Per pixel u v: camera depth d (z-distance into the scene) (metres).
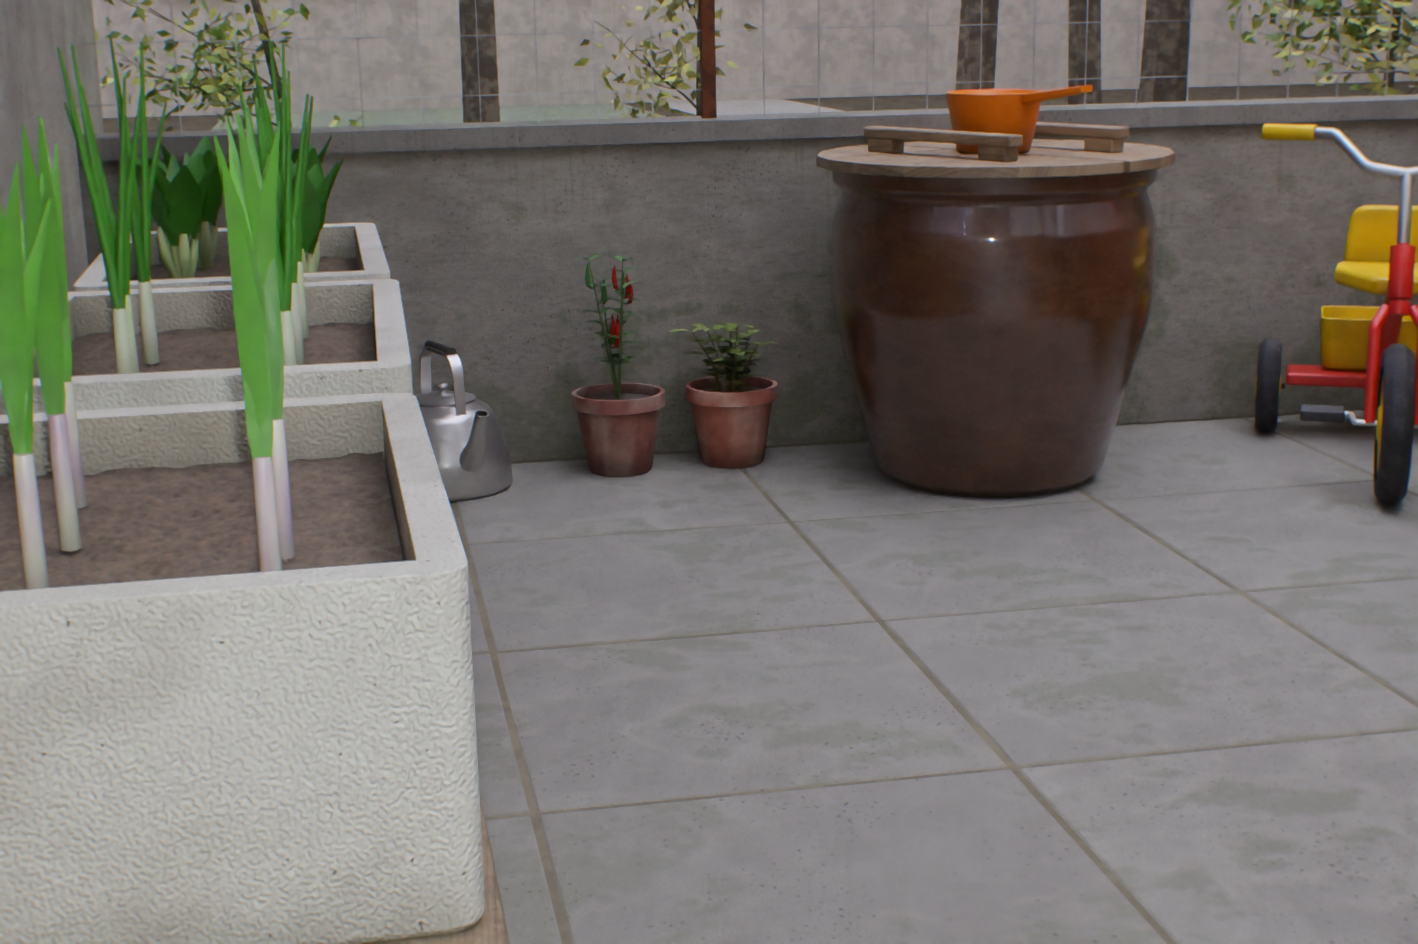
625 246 3.306
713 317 3.366
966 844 1.802
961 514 2.959
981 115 3.004
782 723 2.114
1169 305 3.528
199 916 0.915
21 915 0.896
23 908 0.896
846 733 2.082
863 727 2.098
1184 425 3.545
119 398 1.339
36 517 0.973
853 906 1.683
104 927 0.906
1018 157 2.960
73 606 0.867
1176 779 1.943
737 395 3.221
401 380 1.375
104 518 1.159
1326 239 3.557
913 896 1.700
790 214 3.349
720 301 3.362
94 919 0.904
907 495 3.079
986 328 2.892
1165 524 2.881
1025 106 3.004
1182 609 2.481
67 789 0.887
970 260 2.871
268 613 0.887
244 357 0.935
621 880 1.742
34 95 1.996
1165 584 2.588
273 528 0.959
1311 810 1.863
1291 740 2.043
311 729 0.904
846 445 3.435
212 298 1.770
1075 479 3.063
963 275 2.879
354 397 1.311
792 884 1.727
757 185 3.325
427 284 3.256
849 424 3.462
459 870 0.938
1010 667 2.278
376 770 0.916
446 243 3.245
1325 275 3.574
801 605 2.527
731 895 1.708
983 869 1.750
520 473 3.274
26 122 1.933
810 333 3.407
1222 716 2.110
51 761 0.882
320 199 1.930
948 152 3.084
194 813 0.902
